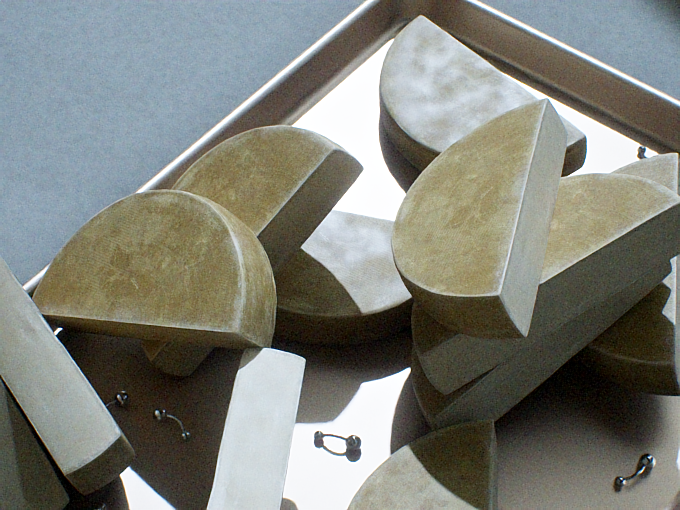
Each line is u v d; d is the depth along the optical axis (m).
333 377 0.638
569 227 0.586
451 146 0.631
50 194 0.715
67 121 0.751
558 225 0.590
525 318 0.547
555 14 0.812
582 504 0.594
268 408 0.548
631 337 0.606
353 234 0.659
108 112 0.756
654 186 0.581
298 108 0.755
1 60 0.784
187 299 0.577
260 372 0.560
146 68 0.780
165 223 0.603
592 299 0.582
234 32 0.800
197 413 0.625
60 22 0.806
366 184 0.719
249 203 0.614
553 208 0.599
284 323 0.639
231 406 0.546
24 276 0.679
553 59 0.761
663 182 0.661
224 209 0.598
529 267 0.561
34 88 0.768
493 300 0.532
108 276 0.610
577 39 0.798
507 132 0.614
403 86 0.728
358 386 0.635
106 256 0.617
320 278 0.642
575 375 0.639
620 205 0.581
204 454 0.610
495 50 0.784
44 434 0.534
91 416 0.534
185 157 0.699
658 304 0.613
